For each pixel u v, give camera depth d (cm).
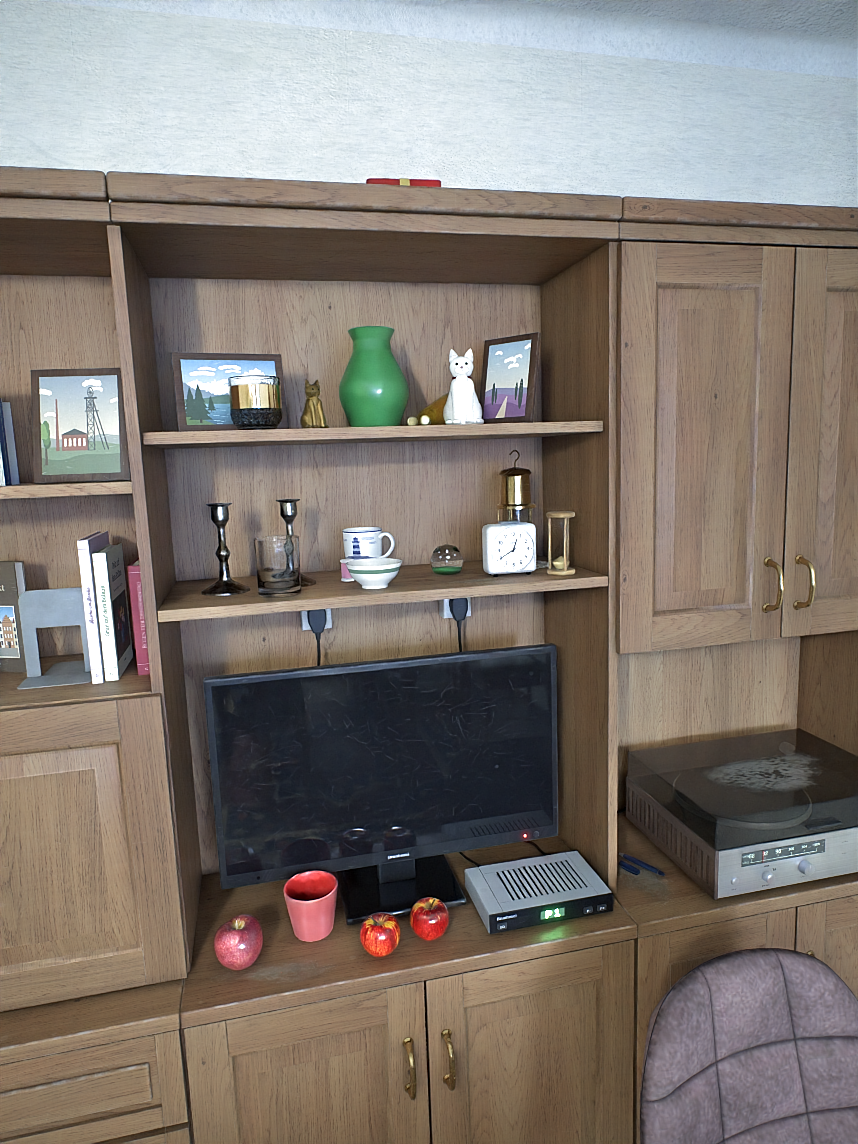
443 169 161.3
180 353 133.5
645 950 146.6
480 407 139.6
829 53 176.5
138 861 128.7
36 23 140.2
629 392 137.6
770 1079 114.7
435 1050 138.7
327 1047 134.0
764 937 153.2
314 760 148.9
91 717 123.5
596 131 167.9
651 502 141.9
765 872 151.5
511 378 146.7
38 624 137.2
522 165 165.1
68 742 123.2
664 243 135.1
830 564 153.7
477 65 159.8
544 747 160.5
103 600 132.2
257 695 144.3
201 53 147.3
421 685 151.9
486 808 159.3
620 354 136.4
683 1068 109.0
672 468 142.2
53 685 132.3
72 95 143.2
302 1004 131.4
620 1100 150.4
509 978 140.3
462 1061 140.4
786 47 173.5
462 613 166.5
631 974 146.7
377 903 151.7
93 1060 123.7
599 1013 146.5
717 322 139.9
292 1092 133.2
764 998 116.0
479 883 152.6
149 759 126.7
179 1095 128.1
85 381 127.4
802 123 179.3
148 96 146.2
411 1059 133.8
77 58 142.5
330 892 142.7
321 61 152.6
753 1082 113.9
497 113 162.2
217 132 150.0
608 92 167.3
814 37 171.9
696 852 155.6
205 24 146.7
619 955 145.3
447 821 157.6
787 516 149.4
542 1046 144.3
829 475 150.8
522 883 153.8
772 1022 115.9
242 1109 132.1
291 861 150.8
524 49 161.7
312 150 154.6
